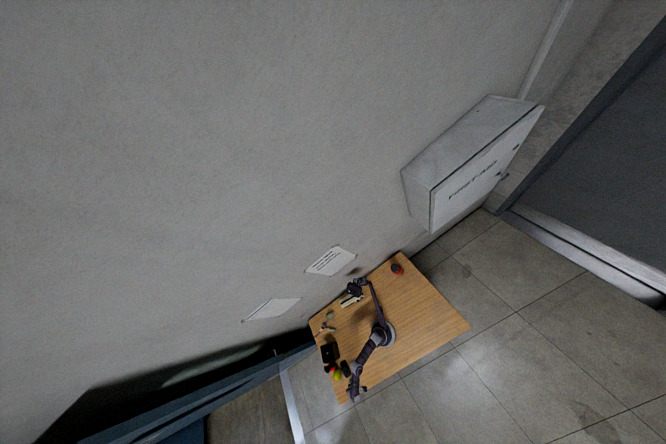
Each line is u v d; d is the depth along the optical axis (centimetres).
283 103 28.9
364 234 83.4
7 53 15.8
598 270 123.8
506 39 41.6
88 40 17.2
